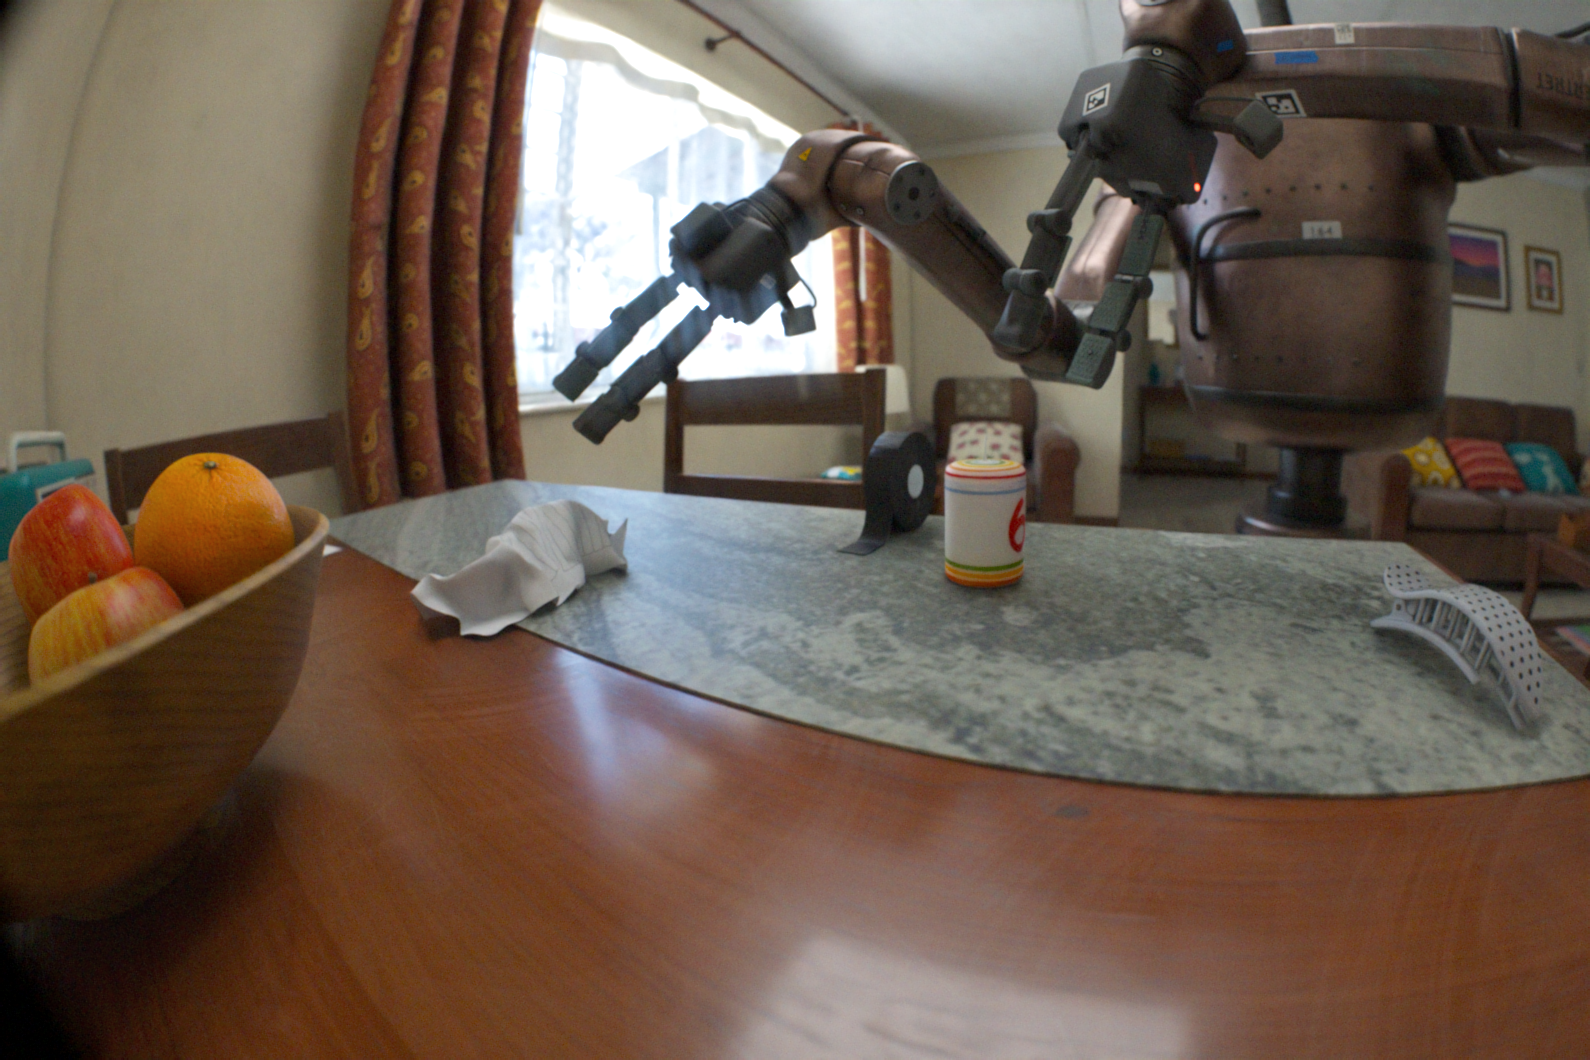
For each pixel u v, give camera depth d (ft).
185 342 1.509
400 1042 0.189
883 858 0.482
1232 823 0.474
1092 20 5.710
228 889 0.223
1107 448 10.358
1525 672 0.455
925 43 6.547
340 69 1.989
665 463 3.205
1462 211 6.832
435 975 0.264
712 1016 0.299
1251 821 0.470
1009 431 9.446
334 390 2.491
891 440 1.558
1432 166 1.405
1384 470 6.127
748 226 1.286
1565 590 5.215
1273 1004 0.263
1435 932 0.261
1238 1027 0.254
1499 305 6.833
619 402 1.247
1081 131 1.026
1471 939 0.234
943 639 0.949
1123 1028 0.279
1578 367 6.185
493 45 2.510
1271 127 0.842
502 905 0.362
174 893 0.167
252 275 1.851
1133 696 0.734
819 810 0.551
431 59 2.191
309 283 2.224
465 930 0.321
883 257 8.286
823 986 0.337
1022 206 10.123
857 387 2.783
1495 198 6.435
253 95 1.499
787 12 5.626
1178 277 2.307
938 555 1.403
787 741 0.677
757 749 0.657
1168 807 0.517
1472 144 1.153
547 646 0.898
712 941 0.373
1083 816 0.523
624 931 0.368
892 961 0.363
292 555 0.365
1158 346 14.668
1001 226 10.345
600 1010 0.284
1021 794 0.568
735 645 0.930
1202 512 11.555
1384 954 0.266
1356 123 1.454
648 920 0.385
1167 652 0.850
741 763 0.628
